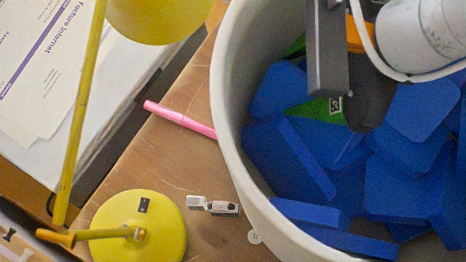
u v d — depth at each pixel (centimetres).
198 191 104.1
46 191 119.8
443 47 68.2
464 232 90.9
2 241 71.6
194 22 83.1
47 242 127.0
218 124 69.1
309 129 89.7
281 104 90.3
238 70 80.9
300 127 90.1
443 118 88.1
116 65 108.8
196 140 105.9
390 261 94.5
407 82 73.3
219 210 98.7
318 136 89.5
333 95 71.2
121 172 105.4
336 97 71.9
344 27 71.3
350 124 77.8
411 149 90.4
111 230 87.3
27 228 128.6
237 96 84.4
